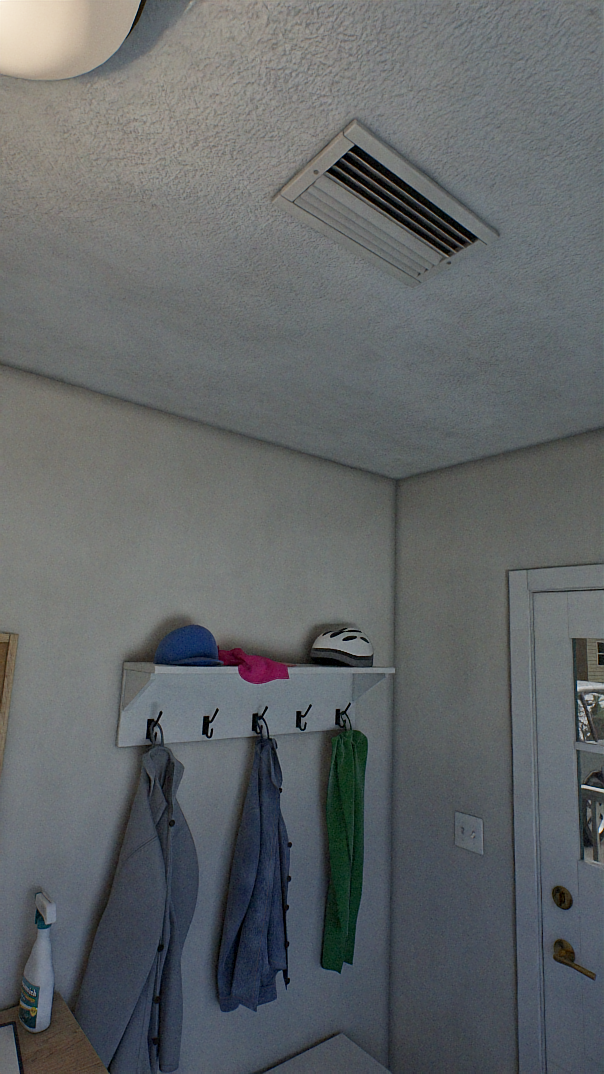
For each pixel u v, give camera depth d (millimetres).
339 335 1390
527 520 2061
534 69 735
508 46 708
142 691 1632
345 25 692
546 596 1970
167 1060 1517
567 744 1847
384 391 1687
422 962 2142
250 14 684
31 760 1552
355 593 2360
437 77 750
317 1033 2016
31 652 1581
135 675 1661
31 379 1660
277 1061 1908
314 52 725
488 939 1957
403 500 2538
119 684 1721
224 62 742
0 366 1612
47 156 900
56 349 1515
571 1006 1730
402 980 2198
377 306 1264
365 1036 2144
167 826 1602
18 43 612
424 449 2170
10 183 958
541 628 1968
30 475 1630
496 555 2139
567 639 1894
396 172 889
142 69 755
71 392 1727
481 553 2191
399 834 2304
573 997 1730
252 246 1087
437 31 694
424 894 2176
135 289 1238
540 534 2015
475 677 2136
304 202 961
